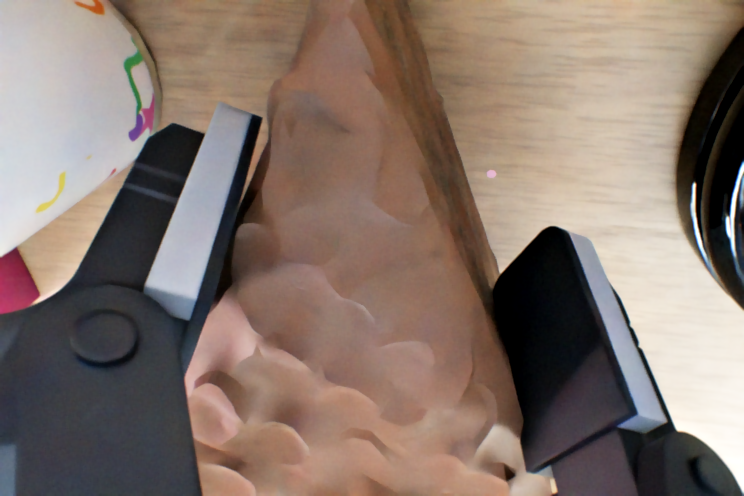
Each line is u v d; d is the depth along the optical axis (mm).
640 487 63
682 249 133
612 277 140
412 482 90
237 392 83
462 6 112
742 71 103
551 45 114
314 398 83
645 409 68
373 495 90
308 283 73
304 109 59
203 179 63
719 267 116
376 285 69
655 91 115
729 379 151
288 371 81
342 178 62
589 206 131
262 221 66
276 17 118
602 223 133
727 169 104
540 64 116
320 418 86
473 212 112
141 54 122
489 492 88
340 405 84
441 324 72
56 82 95
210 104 131
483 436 83
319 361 77
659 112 118
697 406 158
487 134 125
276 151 63
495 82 119
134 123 120
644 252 135
